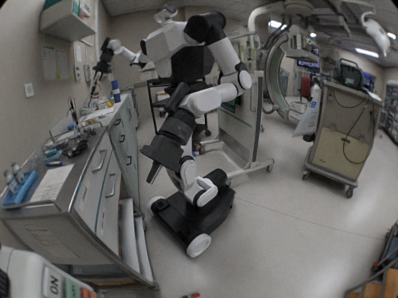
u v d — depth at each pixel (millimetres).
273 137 2523
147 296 675
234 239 1075
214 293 708
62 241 297
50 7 286
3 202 185
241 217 1255
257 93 1175
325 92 1064
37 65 470
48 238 271
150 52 624
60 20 406
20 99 372
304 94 1292
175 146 415
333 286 477
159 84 2067
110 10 1997
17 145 368
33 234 242
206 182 1186
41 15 279
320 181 1474
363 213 892
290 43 2095
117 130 1119
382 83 2928
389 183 1010
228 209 1208
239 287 725
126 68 3257
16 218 187
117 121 1165
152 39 563
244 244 1024
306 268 713
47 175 373
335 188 1321
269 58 2733
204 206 1197
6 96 251
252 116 1329
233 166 1906
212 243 1064
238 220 1232
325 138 1236
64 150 517
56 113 792
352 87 905
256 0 2171
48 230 261
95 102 1421
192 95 416
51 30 445
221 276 817
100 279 467
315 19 2115
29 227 227
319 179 1505
